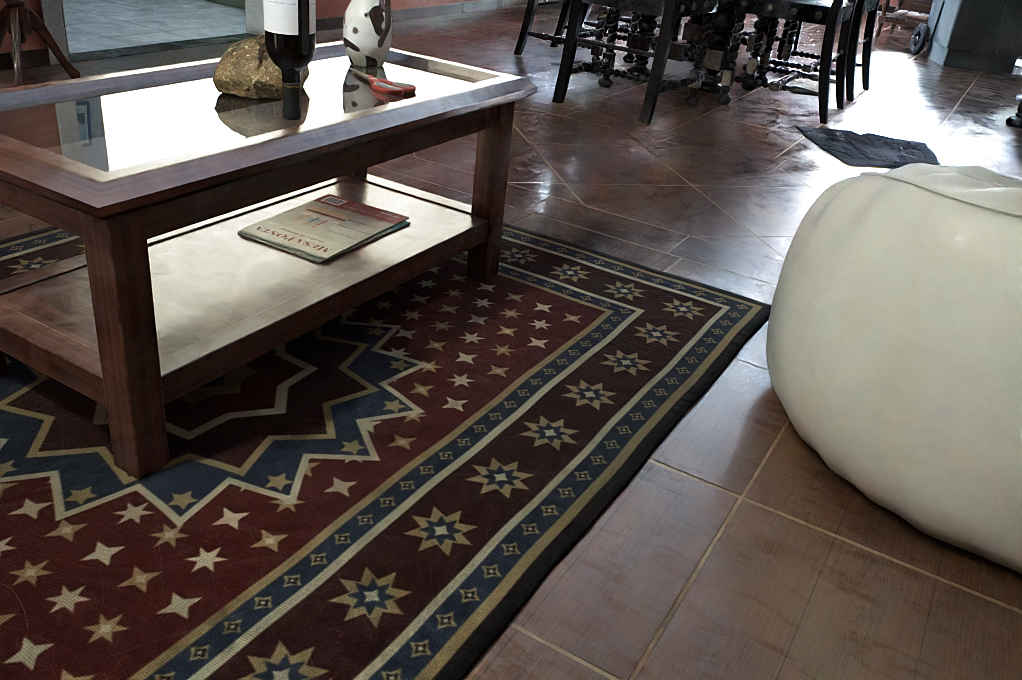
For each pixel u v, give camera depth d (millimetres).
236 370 1519
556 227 2309
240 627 1023
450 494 1278
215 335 1333
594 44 3458
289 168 1309
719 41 3959
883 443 1248
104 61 3443
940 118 4072
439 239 1762
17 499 1178
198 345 1301
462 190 2497
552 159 2859
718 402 1595
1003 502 1162
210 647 994
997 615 1174
